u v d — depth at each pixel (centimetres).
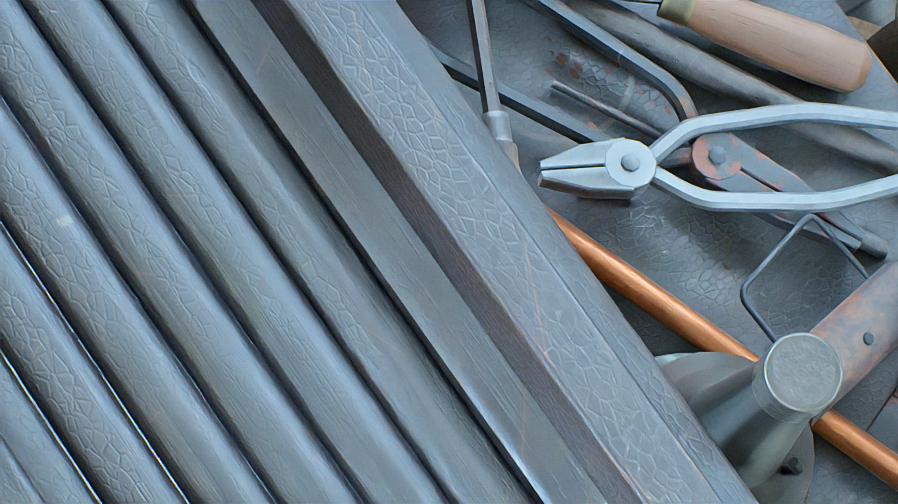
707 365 80.6
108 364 68.5
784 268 100.7
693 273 100.1
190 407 68.3
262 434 68.3
